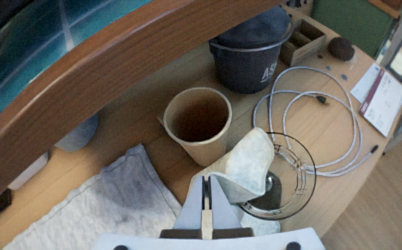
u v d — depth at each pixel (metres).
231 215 0.104
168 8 0.094
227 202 0.118
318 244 0.059
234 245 0.068
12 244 0.313
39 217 0.357
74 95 0.094
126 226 0.321
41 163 0.417
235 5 0.114
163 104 0.451
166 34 0.103
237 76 0.378
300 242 0.063
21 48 0.128
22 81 0.094
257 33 0.285
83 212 0.343
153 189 0.347
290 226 0.276
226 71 0.384
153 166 0.380
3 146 0.079
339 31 0.864
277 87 0.418
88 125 0.424
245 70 0.355
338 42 0.408
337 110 0.360
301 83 0.411
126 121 0.448
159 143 0.403
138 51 0.100
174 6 0.094
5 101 0.090
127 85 0.112
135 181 0.362
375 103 0.339
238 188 0.178
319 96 0.373
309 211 0.280
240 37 0.289
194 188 0.137
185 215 0.107
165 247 0.069
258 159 0.237
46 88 0.082
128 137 0.424
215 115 0.324
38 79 0.088
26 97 0.083
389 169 0.927
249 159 0.230
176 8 0.095
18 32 0.167
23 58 0.113
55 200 0.375
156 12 0.093
